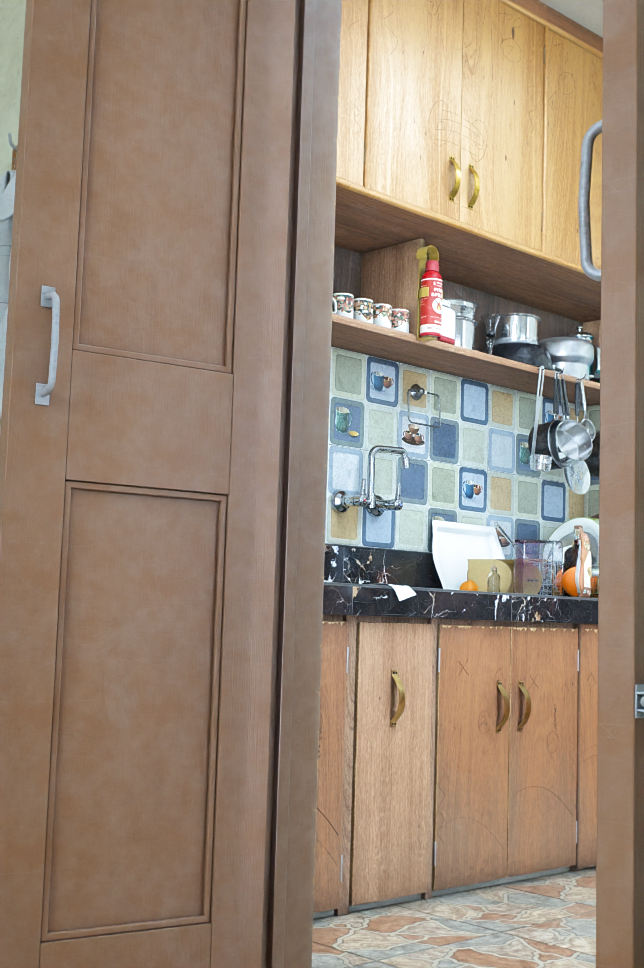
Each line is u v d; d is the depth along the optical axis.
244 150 2.135
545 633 3.527
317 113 2.291
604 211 1.131
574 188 4.160
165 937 1.952
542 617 3.481
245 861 2.038
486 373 4.259
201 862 2.007
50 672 1.881
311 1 2.280
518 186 3.952
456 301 4.064
